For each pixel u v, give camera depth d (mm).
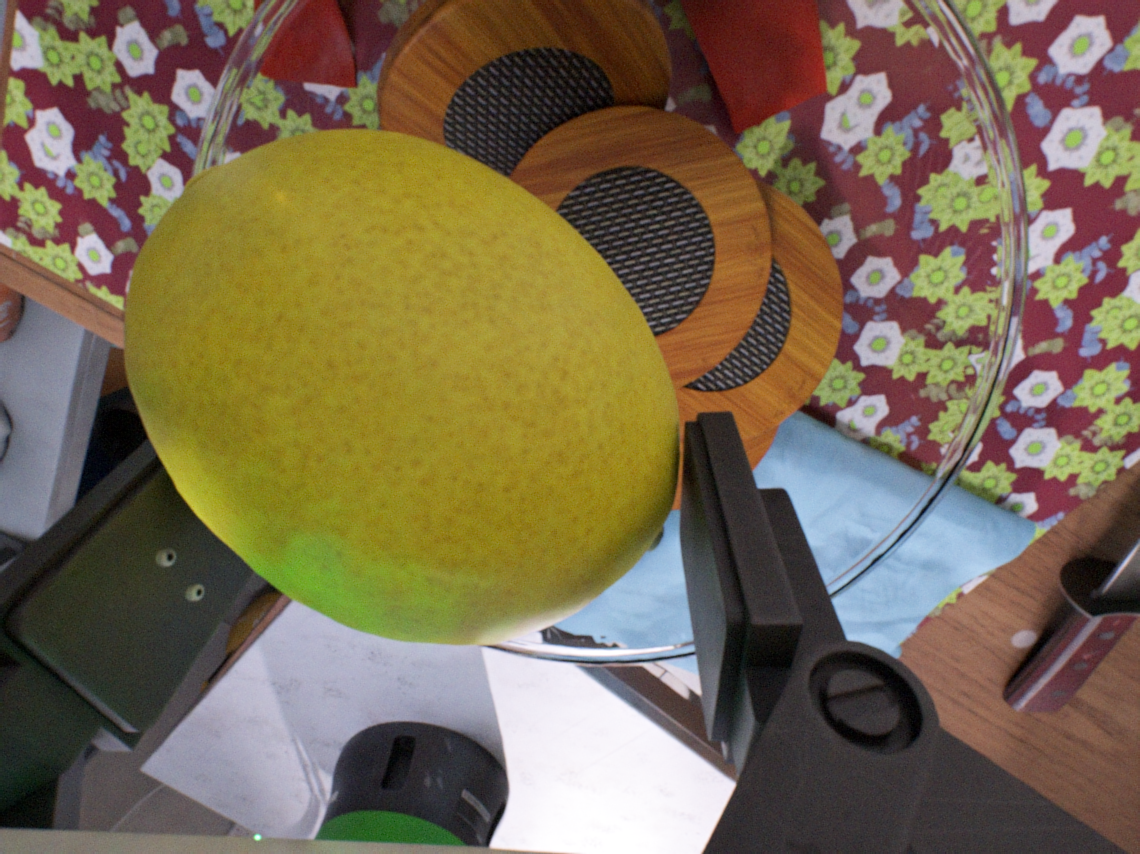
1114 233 242
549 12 148
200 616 93
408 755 440
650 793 461
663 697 461
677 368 193
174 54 244
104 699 75
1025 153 232
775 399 204
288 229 61
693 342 192
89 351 482
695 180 186
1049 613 331
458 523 63
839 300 202
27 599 67
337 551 64
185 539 90
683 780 451
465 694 430
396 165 68
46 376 484
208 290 61
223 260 62
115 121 258
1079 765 383
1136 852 416
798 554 70
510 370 62
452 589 67
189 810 1181
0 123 264
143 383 66
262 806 519
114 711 77
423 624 74
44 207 278
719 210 187
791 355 203
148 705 82
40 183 273
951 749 50
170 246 66
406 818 391
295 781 498
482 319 62
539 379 64
